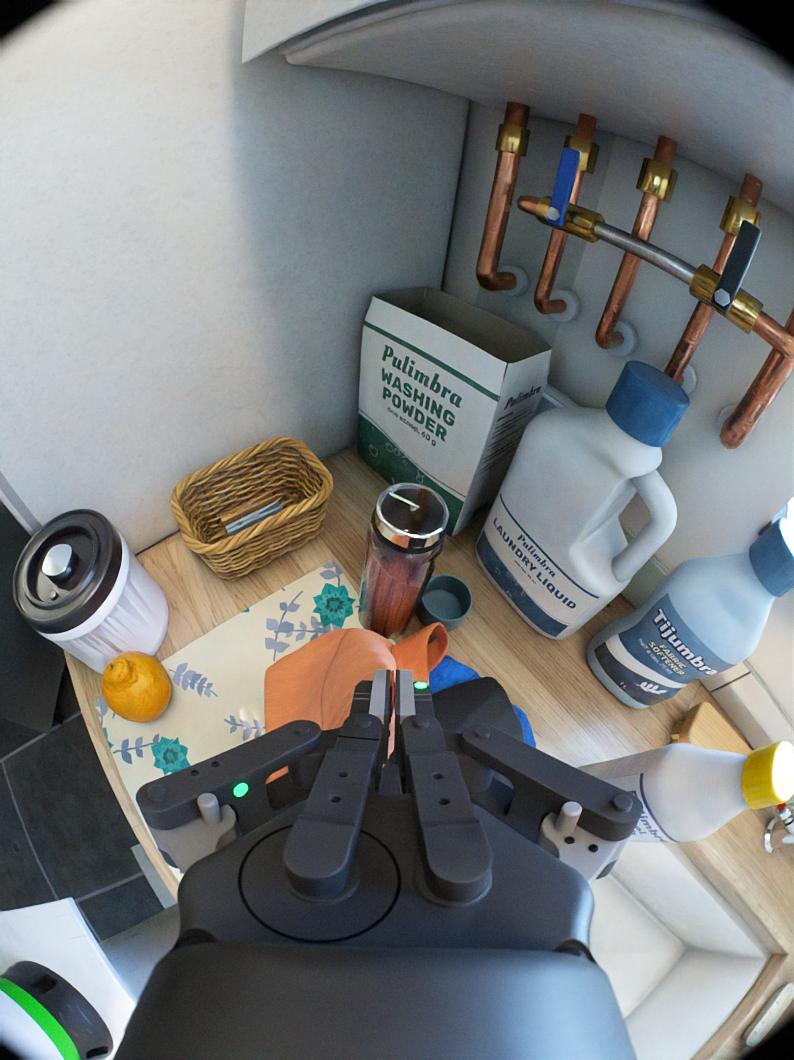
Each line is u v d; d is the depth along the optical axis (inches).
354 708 5.09
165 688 12.09
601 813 2.59
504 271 13.83
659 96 2.43
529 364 12.19
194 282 10.32
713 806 5.58
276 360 15.04
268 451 18.54
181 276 9.85
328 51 3.85
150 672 11.68
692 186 5.98
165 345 11.34
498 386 12.06
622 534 13.38
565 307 12.60
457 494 16.67
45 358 8.40
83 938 6.45
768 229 4.80
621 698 14.08
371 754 3.54
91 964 5.68
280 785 4.10
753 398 7.09
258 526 14.11
